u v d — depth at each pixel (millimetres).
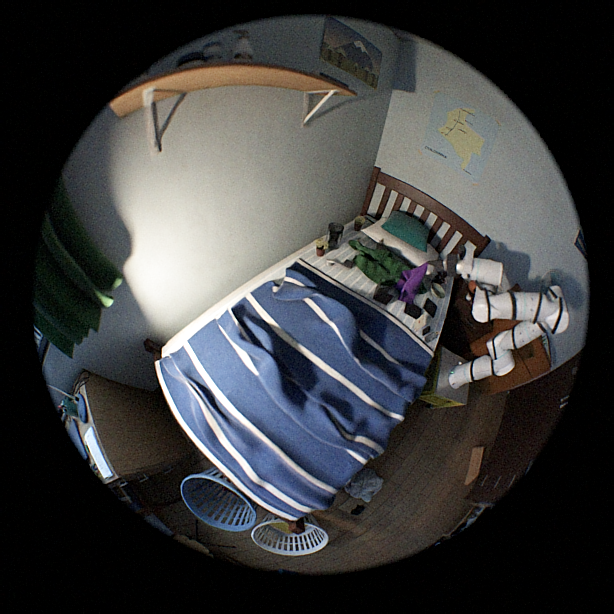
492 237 685
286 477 342
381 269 936
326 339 698
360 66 249
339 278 904
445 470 525
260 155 497
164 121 153
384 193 1183
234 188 531
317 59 186
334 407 507
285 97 330
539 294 172
